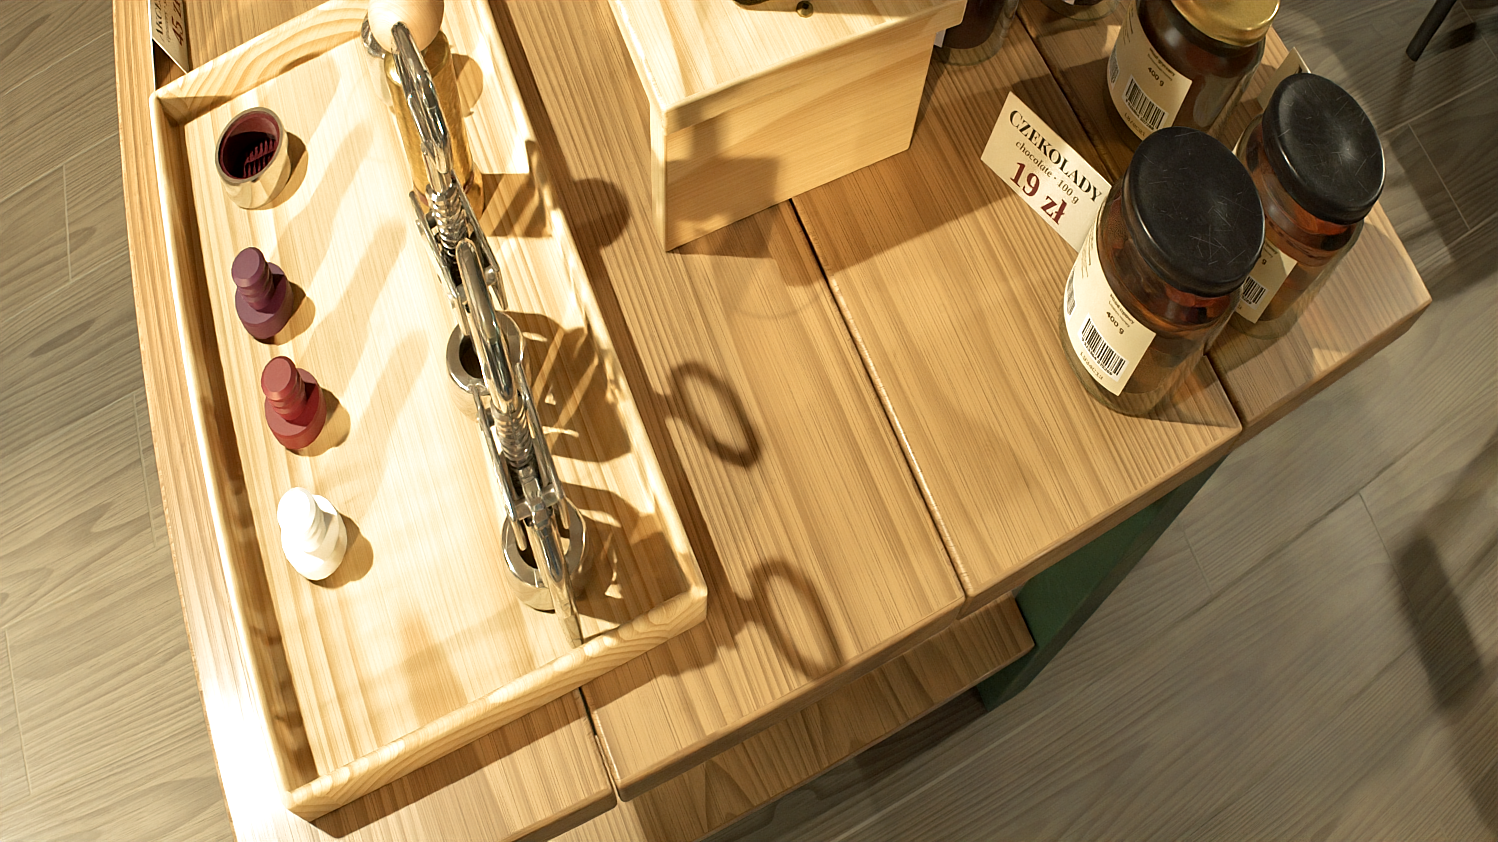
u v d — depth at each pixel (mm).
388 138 561
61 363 1342
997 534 517
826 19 478
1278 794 1285
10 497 1260
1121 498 529
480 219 547
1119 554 896
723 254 559
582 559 469
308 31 565
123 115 561
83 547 1252
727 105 470
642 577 488
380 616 469
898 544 511
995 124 580
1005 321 560
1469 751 1320
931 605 502
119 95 566
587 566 477
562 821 457
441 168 365
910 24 487
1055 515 523
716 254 558
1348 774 1300
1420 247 1633
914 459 528
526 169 560
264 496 483
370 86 572
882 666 1082
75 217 1429
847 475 521
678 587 488
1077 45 634
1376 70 1772
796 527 510
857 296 557
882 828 1239
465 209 428
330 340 515
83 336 1361
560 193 564
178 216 522
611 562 489
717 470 516
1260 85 641
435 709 457
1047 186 575
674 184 515
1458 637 1383
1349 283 593
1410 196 1671
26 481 1272
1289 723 1321
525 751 460
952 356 549
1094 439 540
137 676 1202
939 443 531
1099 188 554
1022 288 568
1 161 1454
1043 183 576
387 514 486
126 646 1214
